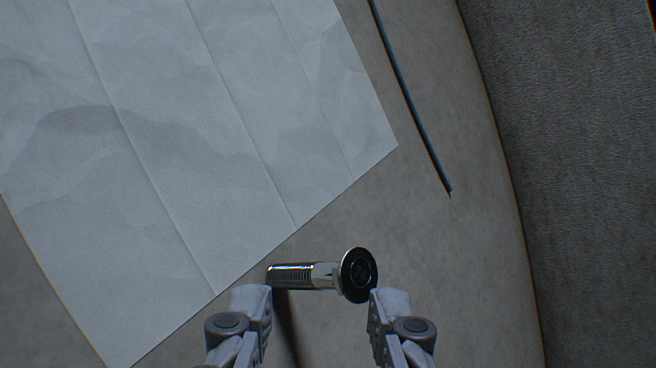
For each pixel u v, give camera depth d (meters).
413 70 0.306
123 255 0.142
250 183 0.188
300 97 0.218
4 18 0.118
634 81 0.303
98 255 0.135
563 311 0.405
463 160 0.340
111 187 0.143
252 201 0.187
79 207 0.133
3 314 0.108
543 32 0.347
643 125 0.308
